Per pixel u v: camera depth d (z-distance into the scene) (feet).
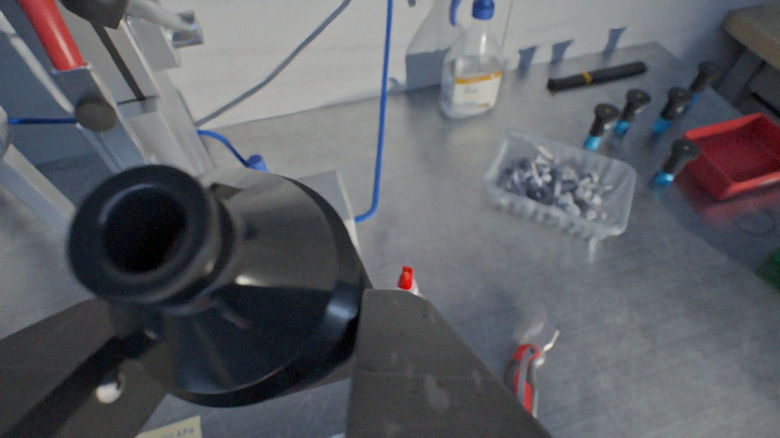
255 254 0.219
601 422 1.498
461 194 2.084
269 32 2.028
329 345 0.269
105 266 0.174
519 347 1.586
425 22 2.237
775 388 1.569
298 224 0.249
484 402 0.222
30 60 1.814
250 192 0.245
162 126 1.061
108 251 0.180
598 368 1.605
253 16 1.949
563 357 1.628
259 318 0.223
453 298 1.765
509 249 1.904
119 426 0.282
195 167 1.230
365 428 0.203
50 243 1.906
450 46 2.401
